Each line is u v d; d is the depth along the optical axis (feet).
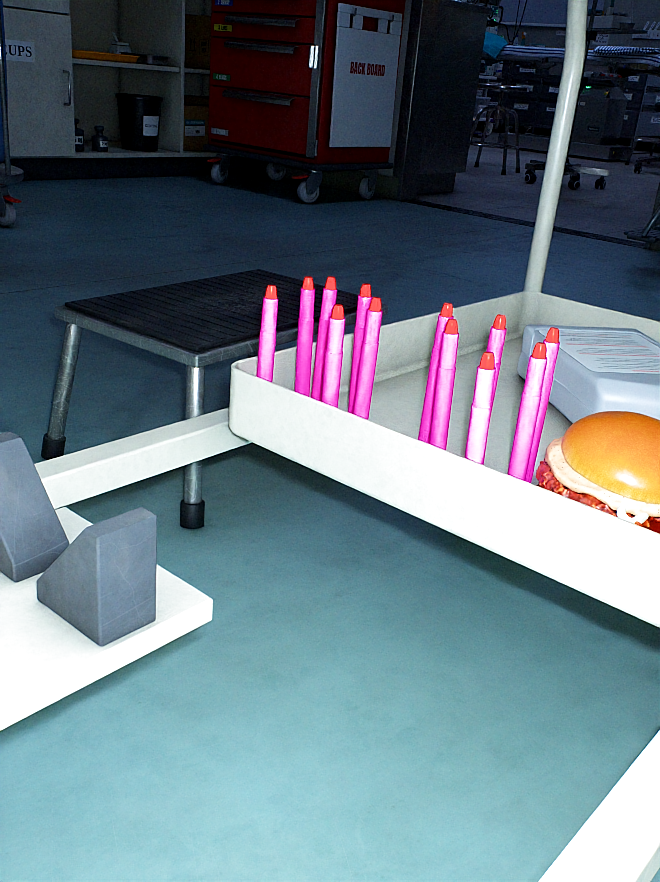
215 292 4.094
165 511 3.593
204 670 2.684
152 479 3.852
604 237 11.449
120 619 1.606
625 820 1.323
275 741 2.430
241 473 3.986
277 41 11.919
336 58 11.228
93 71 13.412
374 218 11.337
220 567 3.233
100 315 3.589
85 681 1.566
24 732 2.383
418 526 3.662
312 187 11.935
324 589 3.157
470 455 2.025
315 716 2.537
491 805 2.286
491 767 2.412
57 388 3.829
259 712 2.532
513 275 8.697
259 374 2.442
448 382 2.236
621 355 2.903
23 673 1.511
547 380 2.230
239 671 2.693
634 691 2.775
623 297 8.177
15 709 1.463
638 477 1.929
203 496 3.745
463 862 2.114
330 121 11.625
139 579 1.610
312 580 3.205
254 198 12.052
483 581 3.303
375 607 3.079
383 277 8.099
